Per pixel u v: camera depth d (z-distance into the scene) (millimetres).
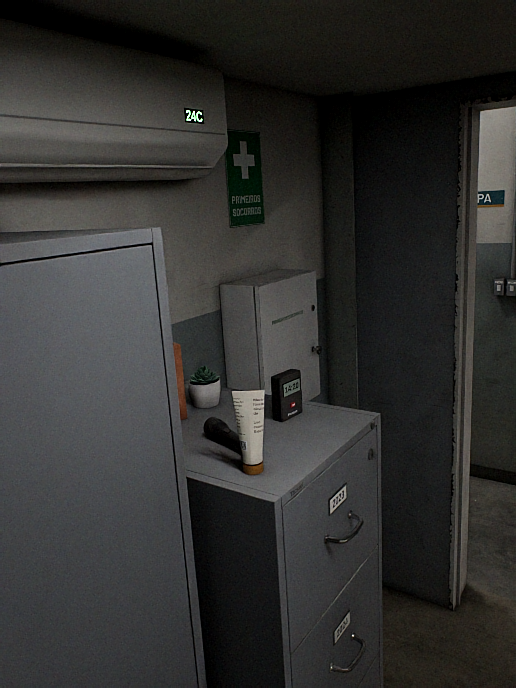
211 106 1417
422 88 2135
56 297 802
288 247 2145
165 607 1051
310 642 1172
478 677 2212
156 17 1154
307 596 1143
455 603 2592
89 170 1211
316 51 1510
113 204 1446
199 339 1767
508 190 3233
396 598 2667
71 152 1129
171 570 1056
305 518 1107
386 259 2368
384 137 2257
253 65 1624
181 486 1058
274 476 1099
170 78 1295
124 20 1160
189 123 1358
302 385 2011
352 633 1348
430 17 1272
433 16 1266
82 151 1147
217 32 1283
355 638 1340
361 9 1185
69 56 1076
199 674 1154
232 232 1857
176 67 1308
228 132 1792
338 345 2441
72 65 1083
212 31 1273
